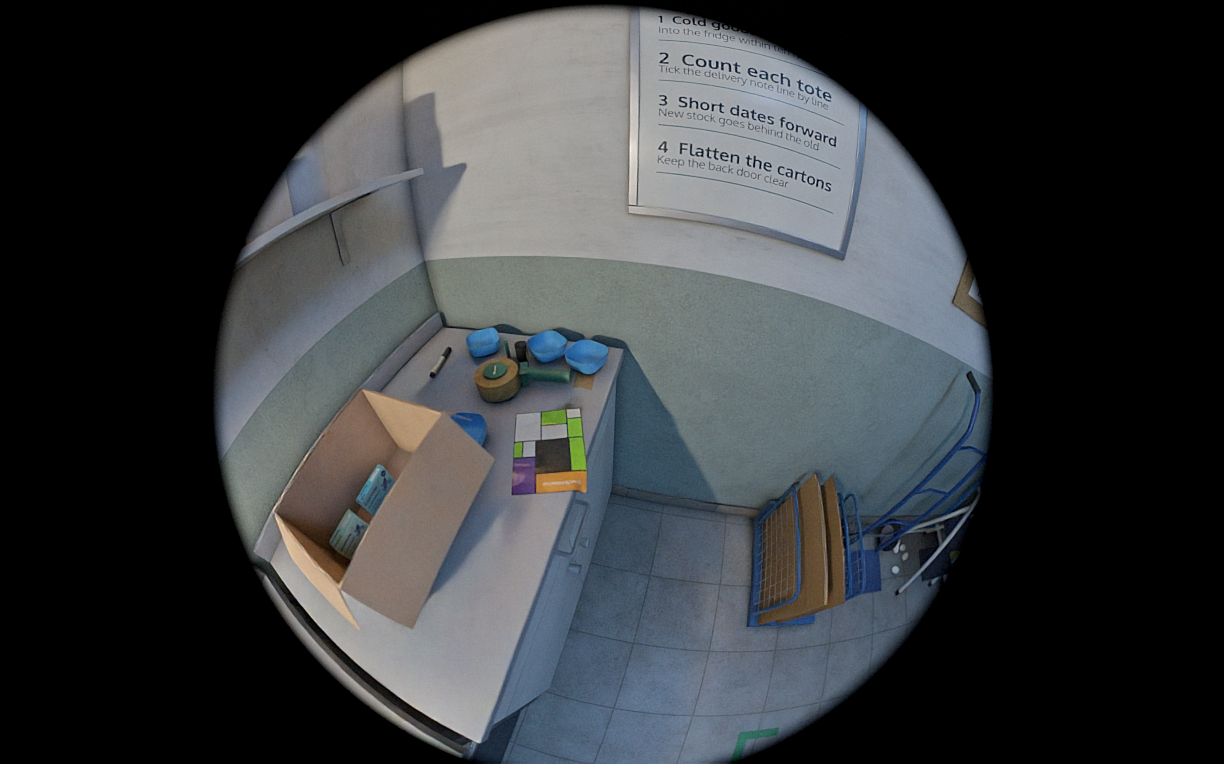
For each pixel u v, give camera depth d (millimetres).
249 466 322
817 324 681
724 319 764
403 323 833
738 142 445
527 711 714
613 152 543
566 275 796
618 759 540
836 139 342
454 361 848
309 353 501
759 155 450
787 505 1144
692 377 922
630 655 936
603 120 488
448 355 871
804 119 344
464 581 418
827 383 787
